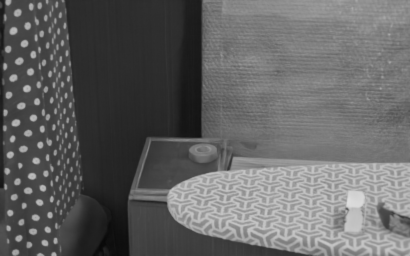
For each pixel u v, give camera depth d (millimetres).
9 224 2407
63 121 2593
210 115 2719
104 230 2793
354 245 1900
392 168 2165
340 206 2026
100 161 2920
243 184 2110
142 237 2372
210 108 2713
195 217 1999
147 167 2448
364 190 2082
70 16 2763
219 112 2713
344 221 1908
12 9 2237
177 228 2350
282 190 2086
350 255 1904
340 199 2051
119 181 2938
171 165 2455
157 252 2380
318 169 2165
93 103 2854
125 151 2898
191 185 2109
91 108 2861
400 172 2149
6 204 2387
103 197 2964
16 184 2380
